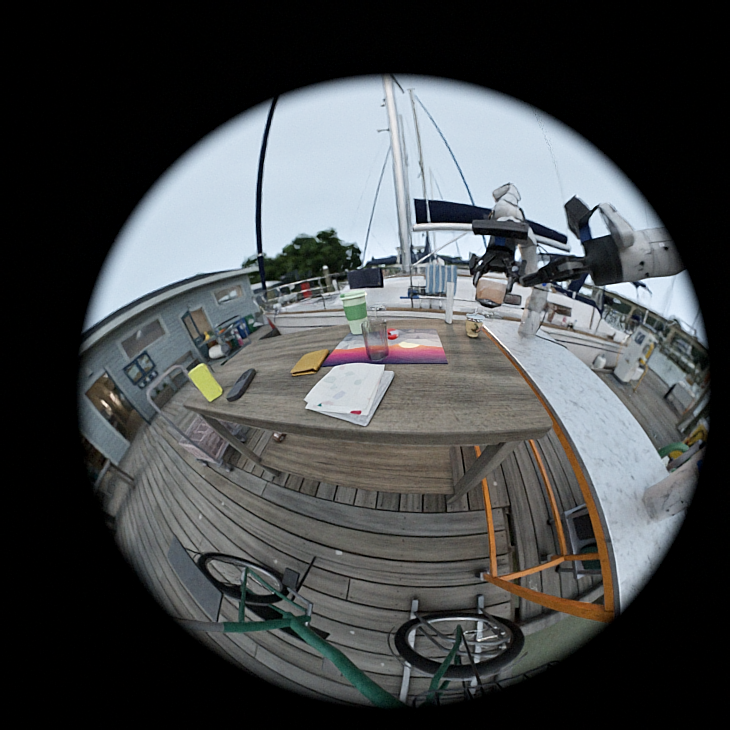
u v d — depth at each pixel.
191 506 0.610
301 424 0.280
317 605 0.367
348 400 0.302
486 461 0.385
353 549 0.643
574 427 0.251
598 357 1.601
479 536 0.630
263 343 0.755
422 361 0.405
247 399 0.358
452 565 0.537
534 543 0.499
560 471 0.768
